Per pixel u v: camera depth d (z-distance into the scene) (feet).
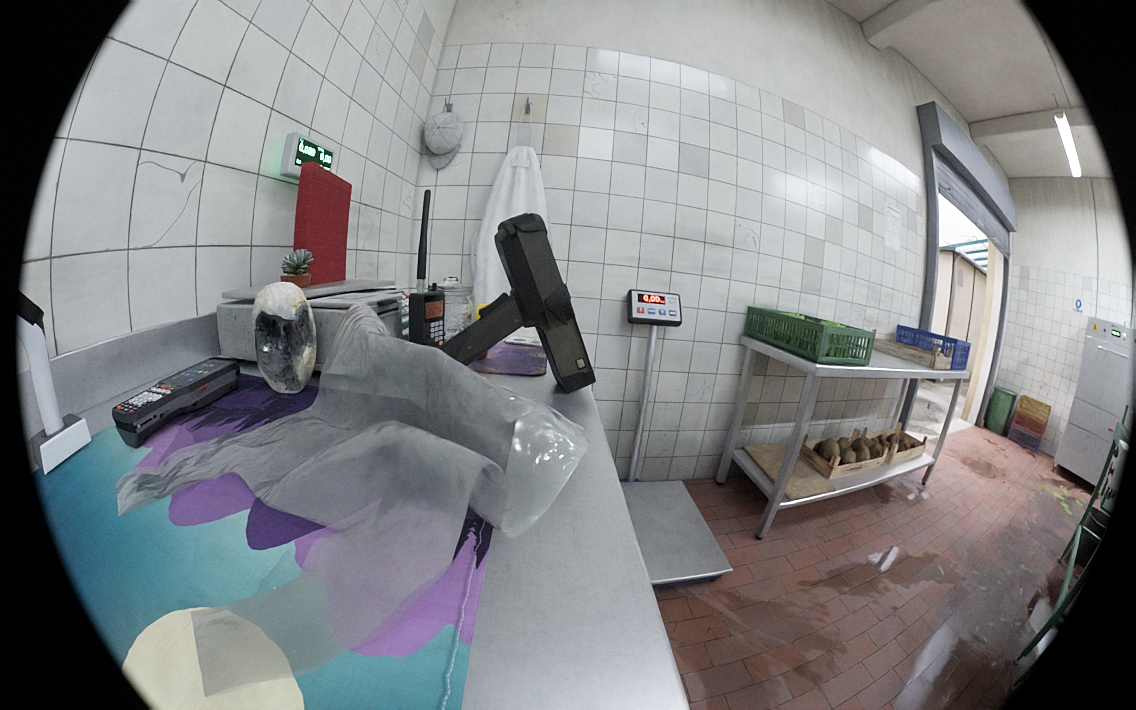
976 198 4.421
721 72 4.000
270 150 1.408
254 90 1.037
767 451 5.007
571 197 4.335
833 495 3.748
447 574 0.463
